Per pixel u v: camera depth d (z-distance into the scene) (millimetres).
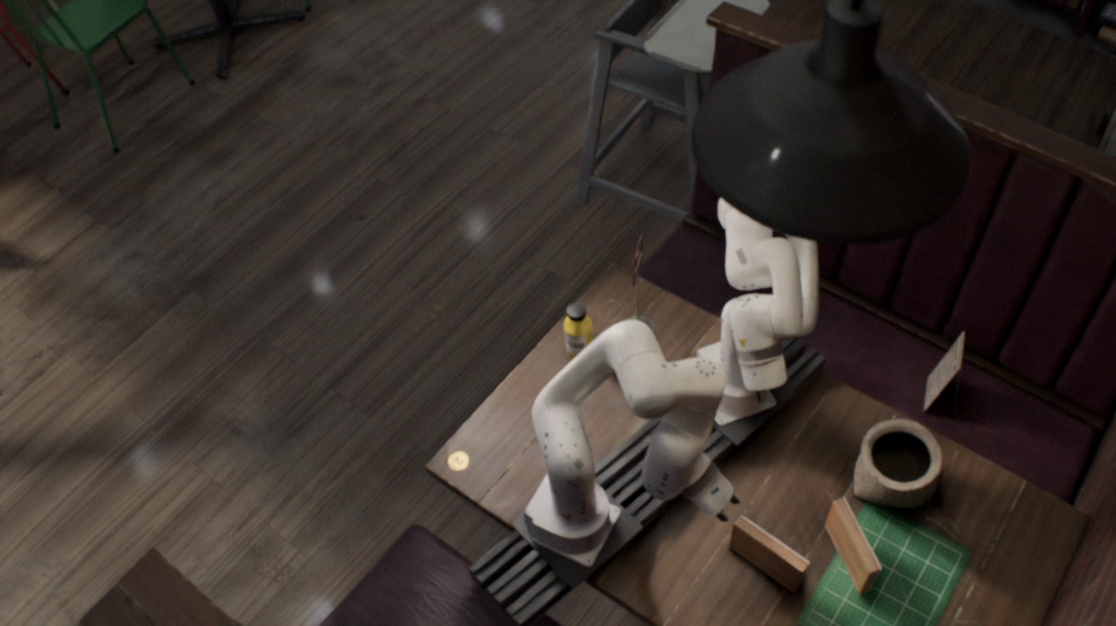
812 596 1719
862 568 1668
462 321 3128
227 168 3667
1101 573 1395
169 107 3938
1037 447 2196
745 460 1905
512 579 1746
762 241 1633
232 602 2571
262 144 3740
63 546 2699
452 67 3956
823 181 1031
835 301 2502
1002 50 3841
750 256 1625
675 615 1719
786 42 2189
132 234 3482
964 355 2383
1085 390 2211
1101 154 1913
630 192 3243
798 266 1621
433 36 4102
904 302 2418
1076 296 2094
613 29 2862
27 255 3457
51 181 3708
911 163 1033
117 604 1436
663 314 2142
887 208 1031
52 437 2941
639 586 1758
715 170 1100
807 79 1047
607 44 2874
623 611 2500
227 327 3175
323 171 3615
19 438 2945
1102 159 1904
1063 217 2038
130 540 2703
